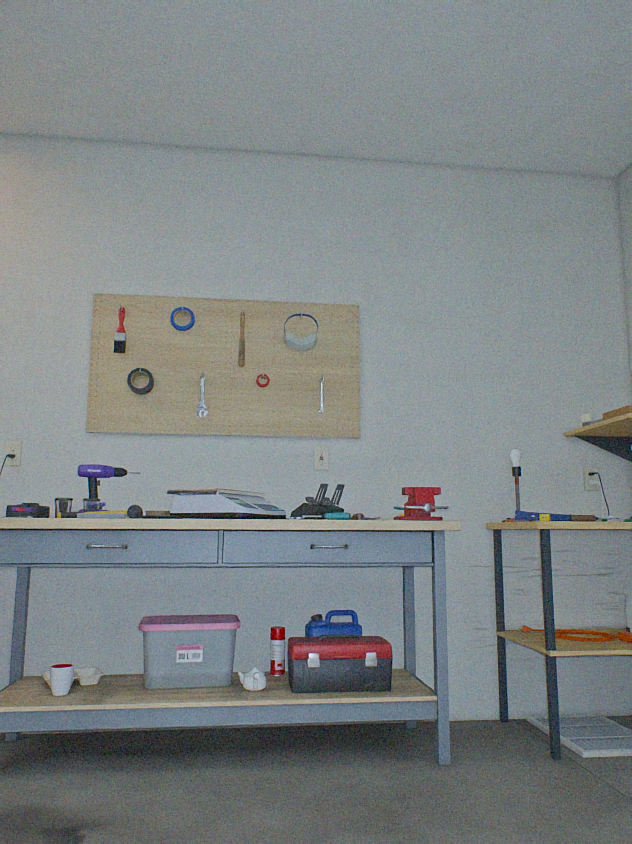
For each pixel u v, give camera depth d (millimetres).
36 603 2900
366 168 3405
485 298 3374
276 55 2667
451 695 3053
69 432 3027
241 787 2238
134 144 3275
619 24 2497
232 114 3046
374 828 1933
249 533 2497
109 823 1959
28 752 2582
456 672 3072
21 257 3123
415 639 3072
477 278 3386
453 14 2452
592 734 2794
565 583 3198
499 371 3323
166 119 3085
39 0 2395
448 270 3373
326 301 3270
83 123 3118
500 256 3420
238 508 2522
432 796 2169
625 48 2621
